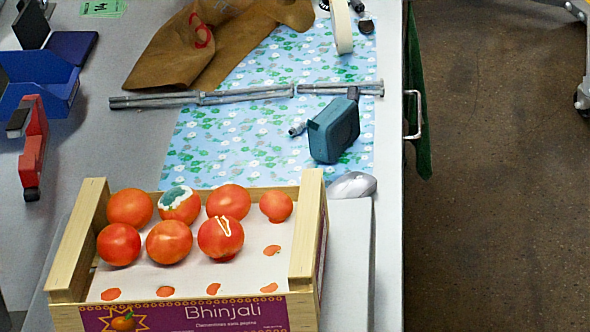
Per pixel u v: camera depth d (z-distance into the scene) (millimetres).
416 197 3058
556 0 3713
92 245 1574
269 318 1453
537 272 2841
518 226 2973
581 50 3626
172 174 1881
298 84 2068
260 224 1565
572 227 2973
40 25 2157
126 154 1922
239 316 1447
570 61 3577
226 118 2001
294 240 1468
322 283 1531
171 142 1947
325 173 1887
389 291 1679
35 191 1822
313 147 1885
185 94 2038
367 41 2199
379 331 1618
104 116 2004
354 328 1492
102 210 1577
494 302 2760
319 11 2285
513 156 3200
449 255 2885
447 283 2808
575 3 3661
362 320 1503
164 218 1538
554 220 2993
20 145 1938
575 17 3781
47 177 1873
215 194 1543
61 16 2257
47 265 1577
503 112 3362
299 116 2008
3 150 1927
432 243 2919
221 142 1948
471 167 3160
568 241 2931
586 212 3019
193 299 1426
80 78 2093
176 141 1950
